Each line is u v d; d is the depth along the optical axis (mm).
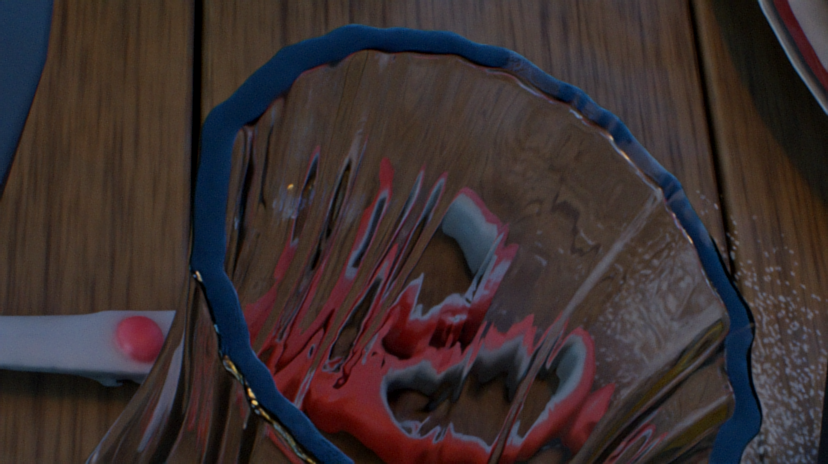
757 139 581
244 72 505
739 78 592
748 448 515
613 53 572
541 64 556
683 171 559
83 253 454
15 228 449
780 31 579
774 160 580
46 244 451
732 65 594
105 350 433
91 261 454
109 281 453
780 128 589
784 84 600
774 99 595
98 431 431
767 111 590
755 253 556
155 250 463
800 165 584
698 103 578
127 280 455
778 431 524
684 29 592
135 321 436
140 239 463
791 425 527
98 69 484
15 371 430
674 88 576
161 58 495
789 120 593
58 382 433
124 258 458
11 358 421
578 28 571
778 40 610
